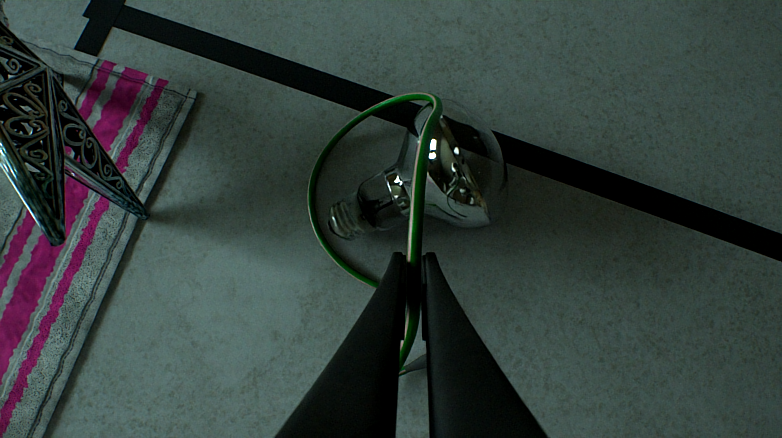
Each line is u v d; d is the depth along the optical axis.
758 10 0.349
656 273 0.309
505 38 0.340
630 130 0.328
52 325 0.295
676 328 0.303
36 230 0.306
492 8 0.344
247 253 0.308
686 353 0.300
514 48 0.339
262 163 0.319
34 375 0.289
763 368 0.299
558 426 0.290
